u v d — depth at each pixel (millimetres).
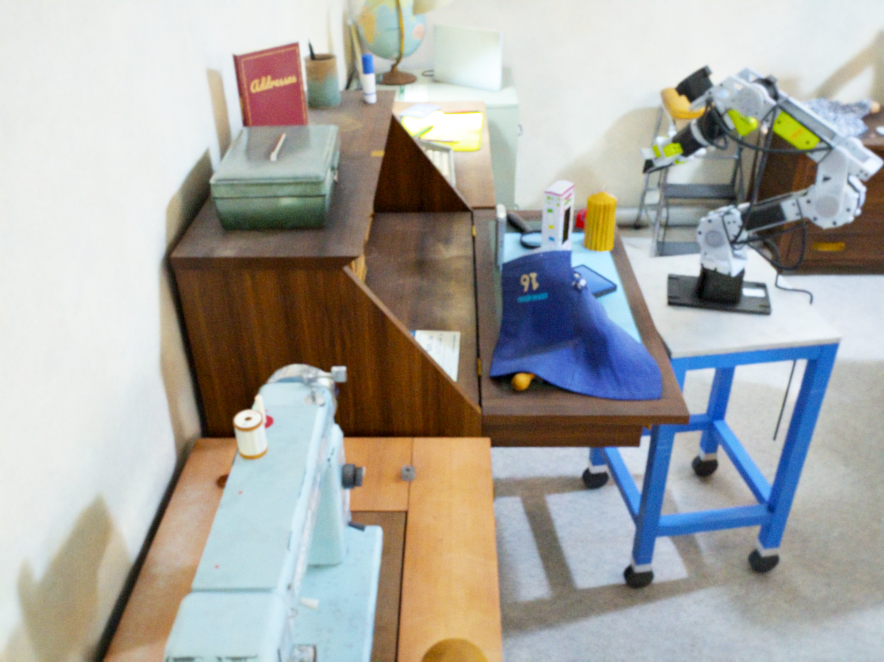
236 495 764
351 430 1305
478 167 2259
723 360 1582
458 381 1363
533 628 1837
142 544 1077
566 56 3239
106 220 970
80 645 899
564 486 2224
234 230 1203
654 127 3301
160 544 1058
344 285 1161
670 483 2228
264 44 1771
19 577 775
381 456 1198
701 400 2541
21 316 780
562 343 1406
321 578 974
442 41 2983
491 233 1844
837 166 1418
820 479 2234
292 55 1426
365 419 1292
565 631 1829
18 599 773
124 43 1024
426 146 2274
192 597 663
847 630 1822
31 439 797
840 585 1928
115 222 995
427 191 1918
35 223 806
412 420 1292
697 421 2128
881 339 2821
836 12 3137
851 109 3073
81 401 904
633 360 1379
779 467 1804
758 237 1696
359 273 1607
